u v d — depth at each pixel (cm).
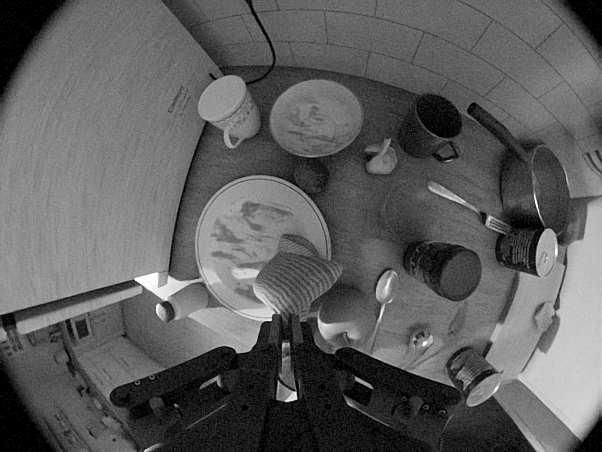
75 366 68.0
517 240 23.1
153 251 30.1
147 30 10.8
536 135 19.5
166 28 13.2
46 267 8.4
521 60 9.5
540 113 14.6
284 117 30.2
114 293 21.5
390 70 26.3
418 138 24.1
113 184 18.4
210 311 36.1
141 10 7.4
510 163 25.3
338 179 32.2
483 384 19.6
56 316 9.1
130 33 8.8
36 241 6.8
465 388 21.5
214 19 18.6
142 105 18.0
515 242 23.4
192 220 35.8
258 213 32.7
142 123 19.6
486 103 22.1
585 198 18.4
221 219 32.9
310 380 5.5
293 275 14.8
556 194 20.9
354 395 6.9
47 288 8.3
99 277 18.1
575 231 17.7
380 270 31.9
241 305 32.4
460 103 26.1
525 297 26.1
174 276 37.0
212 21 19.0
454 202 29.9
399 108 30.4
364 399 6.6
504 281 28.6
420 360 31.3
